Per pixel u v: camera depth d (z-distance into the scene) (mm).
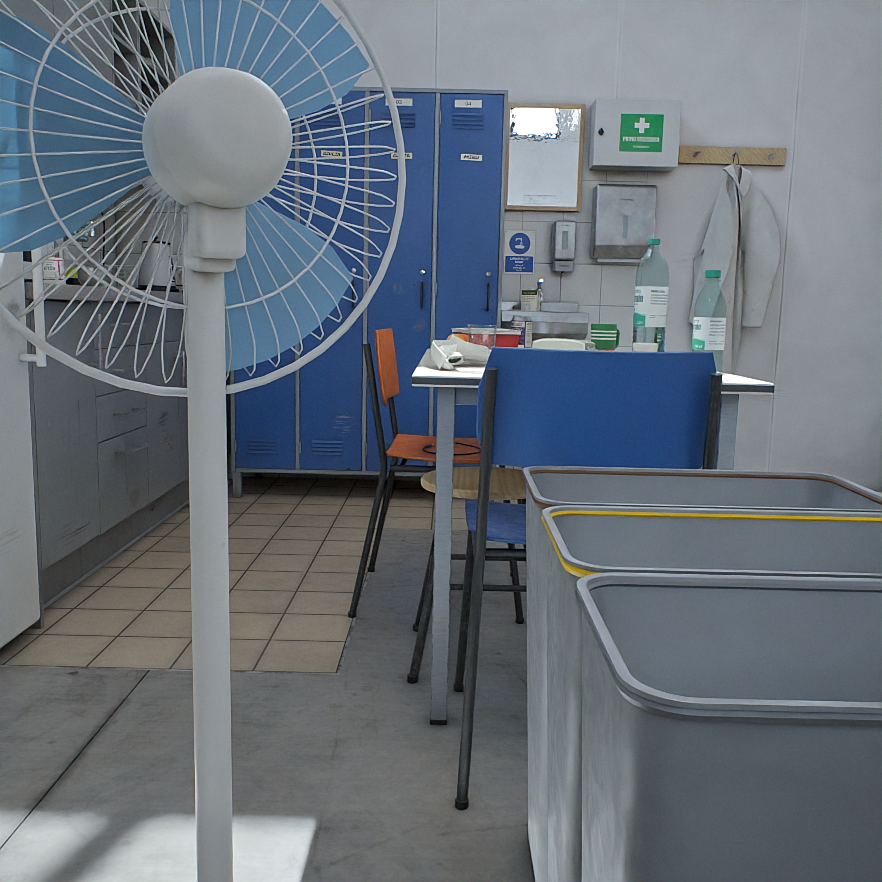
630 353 1445
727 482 1395
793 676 829
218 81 618
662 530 1109
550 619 1045
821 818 571
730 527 1108
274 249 760
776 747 562
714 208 4161
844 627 824
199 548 758
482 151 3725
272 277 764
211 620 768
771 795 568
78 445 2520
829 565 1113
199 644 771
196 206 675
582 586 782
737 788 567
